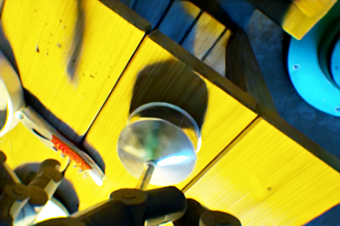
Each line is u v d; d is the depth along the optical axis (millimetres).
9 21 240
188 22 822
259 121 235
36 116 274
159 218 109
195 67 227
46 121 280
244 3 954
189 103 240
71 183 321
